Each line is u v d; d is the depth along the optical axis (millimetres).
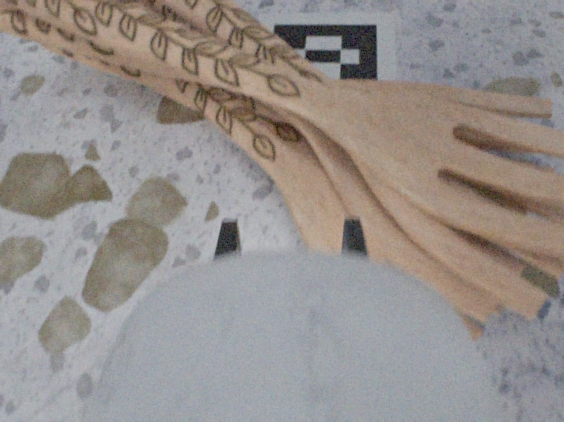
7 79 259
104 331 183
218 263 71
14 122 242
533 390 157
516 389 158
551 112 178
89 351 180
